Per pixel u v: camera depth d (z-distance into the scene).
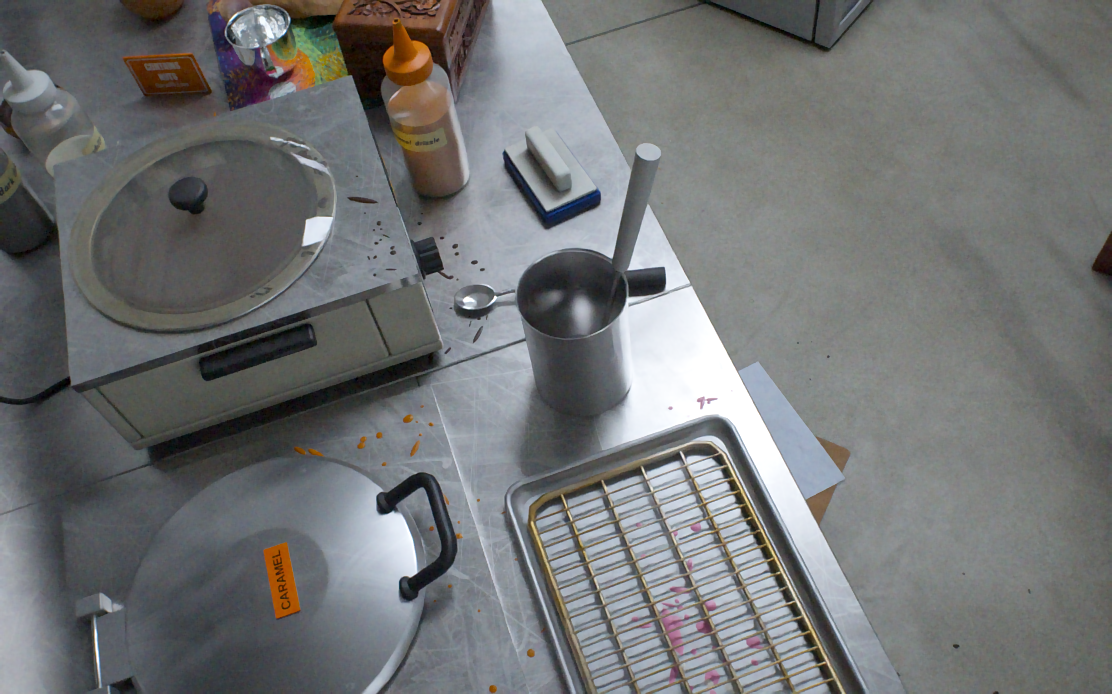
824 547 0.860
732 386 0.952
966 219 2.148
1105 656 1.651
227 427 0.978
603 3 2.627
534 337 0.859
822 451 1.886
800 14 2.419
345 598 0.826
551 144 1.077
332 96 1.018
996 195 2.176
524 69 1.210
